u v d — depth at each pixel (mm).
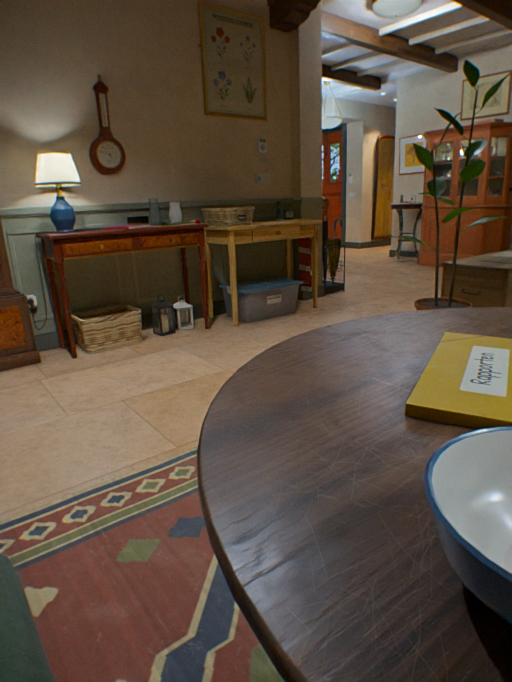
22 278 2931
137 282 3428
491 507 243
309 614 201
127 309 3330
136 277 3414
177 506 1422
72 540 1283
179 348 3041
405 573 221
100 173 3090
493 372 440
